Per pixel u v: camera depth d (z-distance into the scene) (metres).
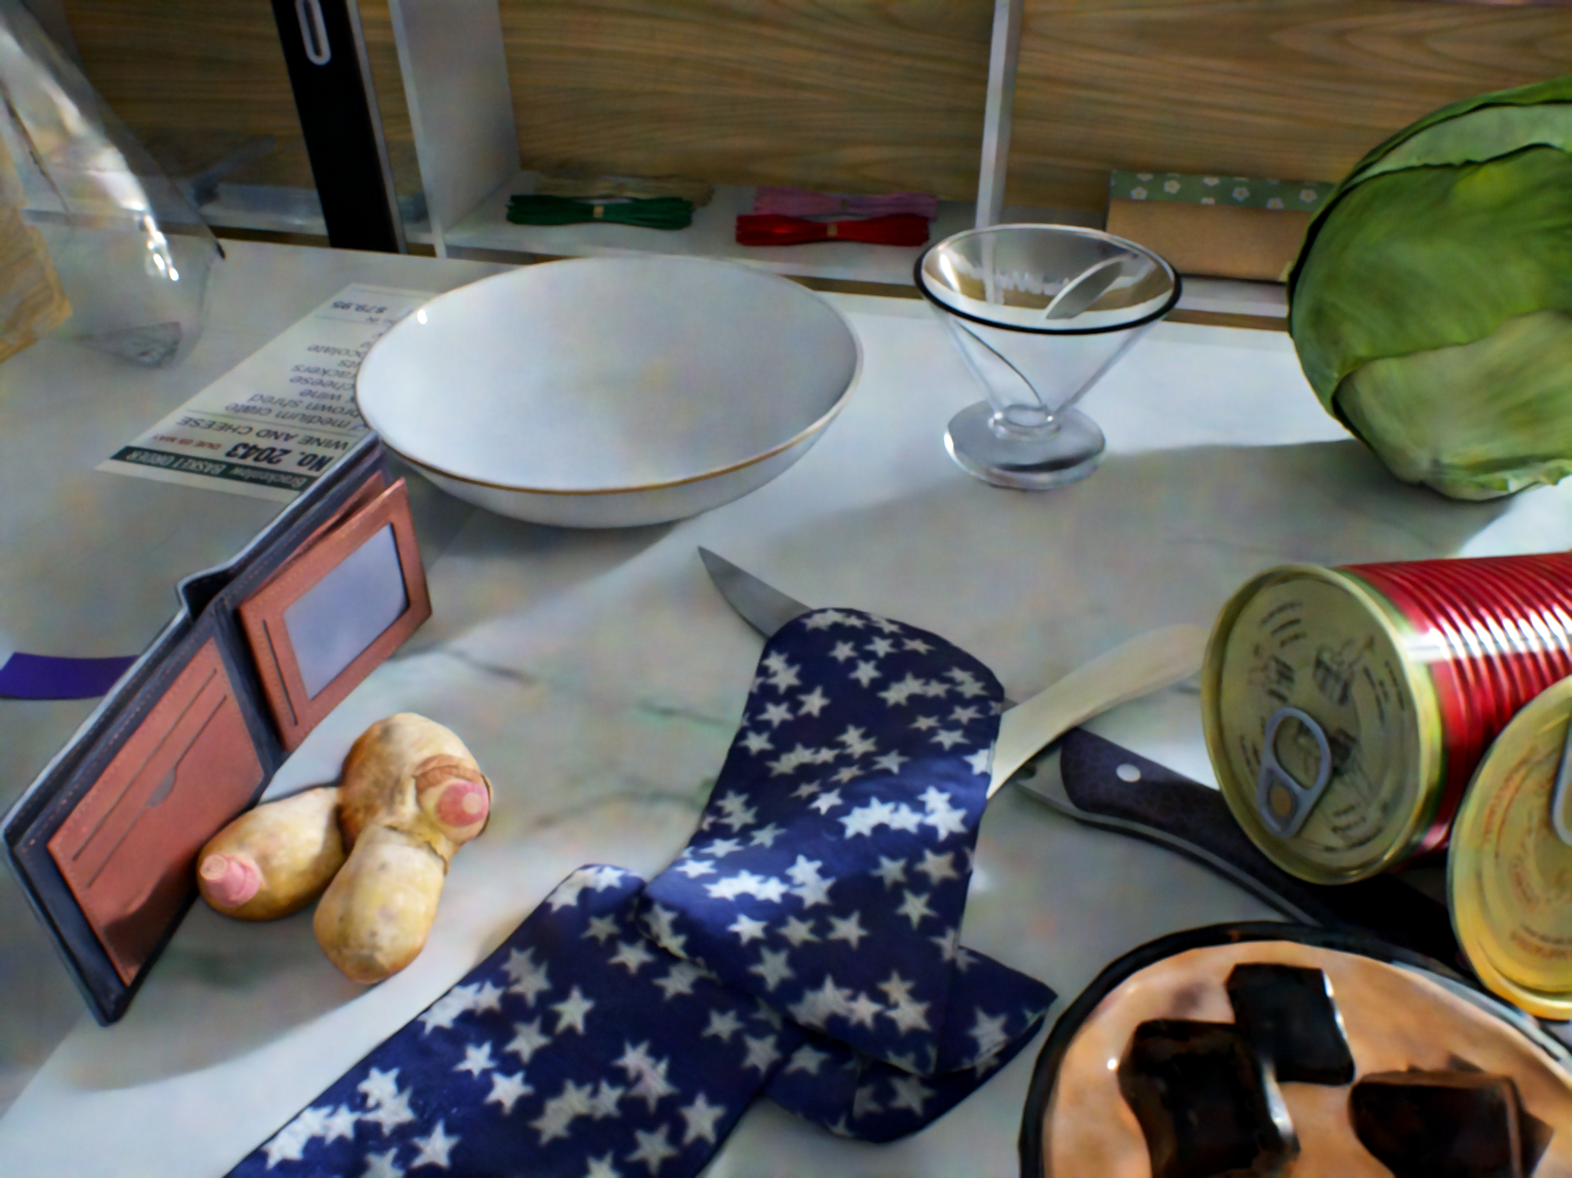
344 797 0.356
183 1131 0.303
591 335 0.612
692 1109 0.301
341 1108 0.305
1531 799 0.299
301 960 0.343
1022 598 0.469
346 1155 0.296
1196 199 1.789
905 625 0.451
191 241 0.778
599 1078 0.310
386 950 0.323
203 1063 0.318
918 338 0.649
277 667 0.383
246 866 0.331
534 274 0.606
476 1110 0.304
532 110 2.094
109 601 0.480
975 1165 0.294
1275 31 1.755
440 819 0.346
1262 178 1.798
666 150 2.079
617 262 0.615
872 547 0.498
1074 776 0.377
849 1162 0.295
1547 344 0.422
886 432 0.571
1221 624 0.359
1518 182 0.426
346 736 0.414
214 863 0.321
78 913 0.306
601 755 0.405
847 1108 0.294
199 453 0.568
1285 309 1.681
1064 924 0.349
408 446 0.509
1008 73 1.686
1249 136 1.847
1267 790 0.347
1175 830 0.361
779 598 0.457
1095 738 0.389
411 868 0.332
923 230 1.849
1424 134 0.461
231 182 2.000
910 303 0.689
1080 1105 0.169
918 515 0.516
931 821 0.357
